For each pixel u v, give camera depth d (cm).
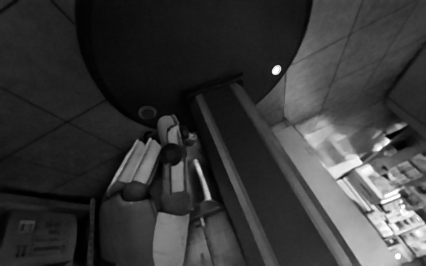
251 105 42.4
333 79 109.2
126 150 99.0
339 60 96.6
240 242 29.1
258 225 28.0
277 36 41.8
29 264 87.7
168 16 31.4
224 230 148.9
